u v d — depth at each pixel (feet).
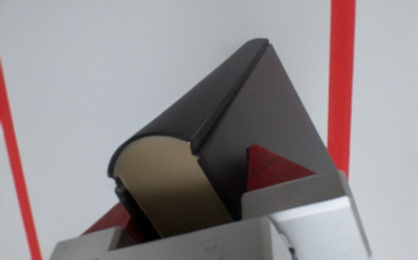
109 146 2.029
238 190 0.349
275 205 0.278
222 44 1.693
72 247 0.356
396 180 1.639
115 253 0.273
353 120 1.621
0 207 2.416
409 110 1.545
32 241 2.416
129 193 0.367
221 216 0.349
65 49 1.938
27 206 2.338
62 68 1.976
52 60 1.980
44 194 2.267
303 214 0.264
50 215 2.302
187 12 1.699
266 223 0.232
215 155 0.336
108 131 2.004
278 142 0.578
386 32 1.489
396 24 1.471
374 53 1.523
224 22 1.663
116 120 1.970
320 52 1.582
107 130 2.004
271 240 0.222
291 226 0.274
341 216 0.262
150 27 1.770
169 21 1.735
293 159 0.622
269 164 0.345
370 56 1.531
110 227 0.373
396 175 1.633
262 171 0.340
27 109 2.122
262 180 0.326
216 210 0.348
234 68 0.598
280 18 1.590
